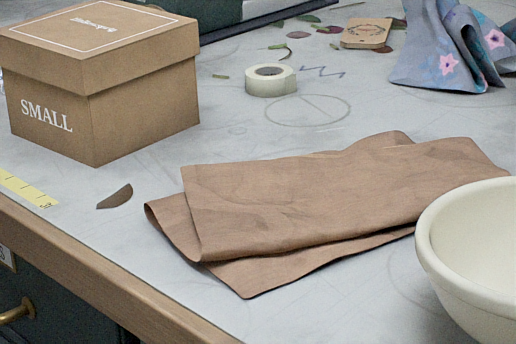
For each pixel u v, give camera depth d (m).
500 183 0.664
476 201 0.660
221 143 0.919
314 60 1.106
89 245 0.762
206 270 0.722
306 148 0.901
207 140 0.926
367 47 1.127
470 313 0.566
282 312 0.671
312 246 0.735
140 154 0.905
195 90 0.947
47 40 0.885
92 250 0.756
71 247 0.760
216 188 0.796
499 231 0.667
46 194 0.842
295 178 0.812
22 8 1.334
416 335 0.641
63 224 0.793
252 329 0.655
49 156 0.910
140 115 0.904
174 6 1.155
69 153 0.902
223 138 0.929
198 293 0.696
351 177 0.809
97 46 0.864
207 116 0.977
